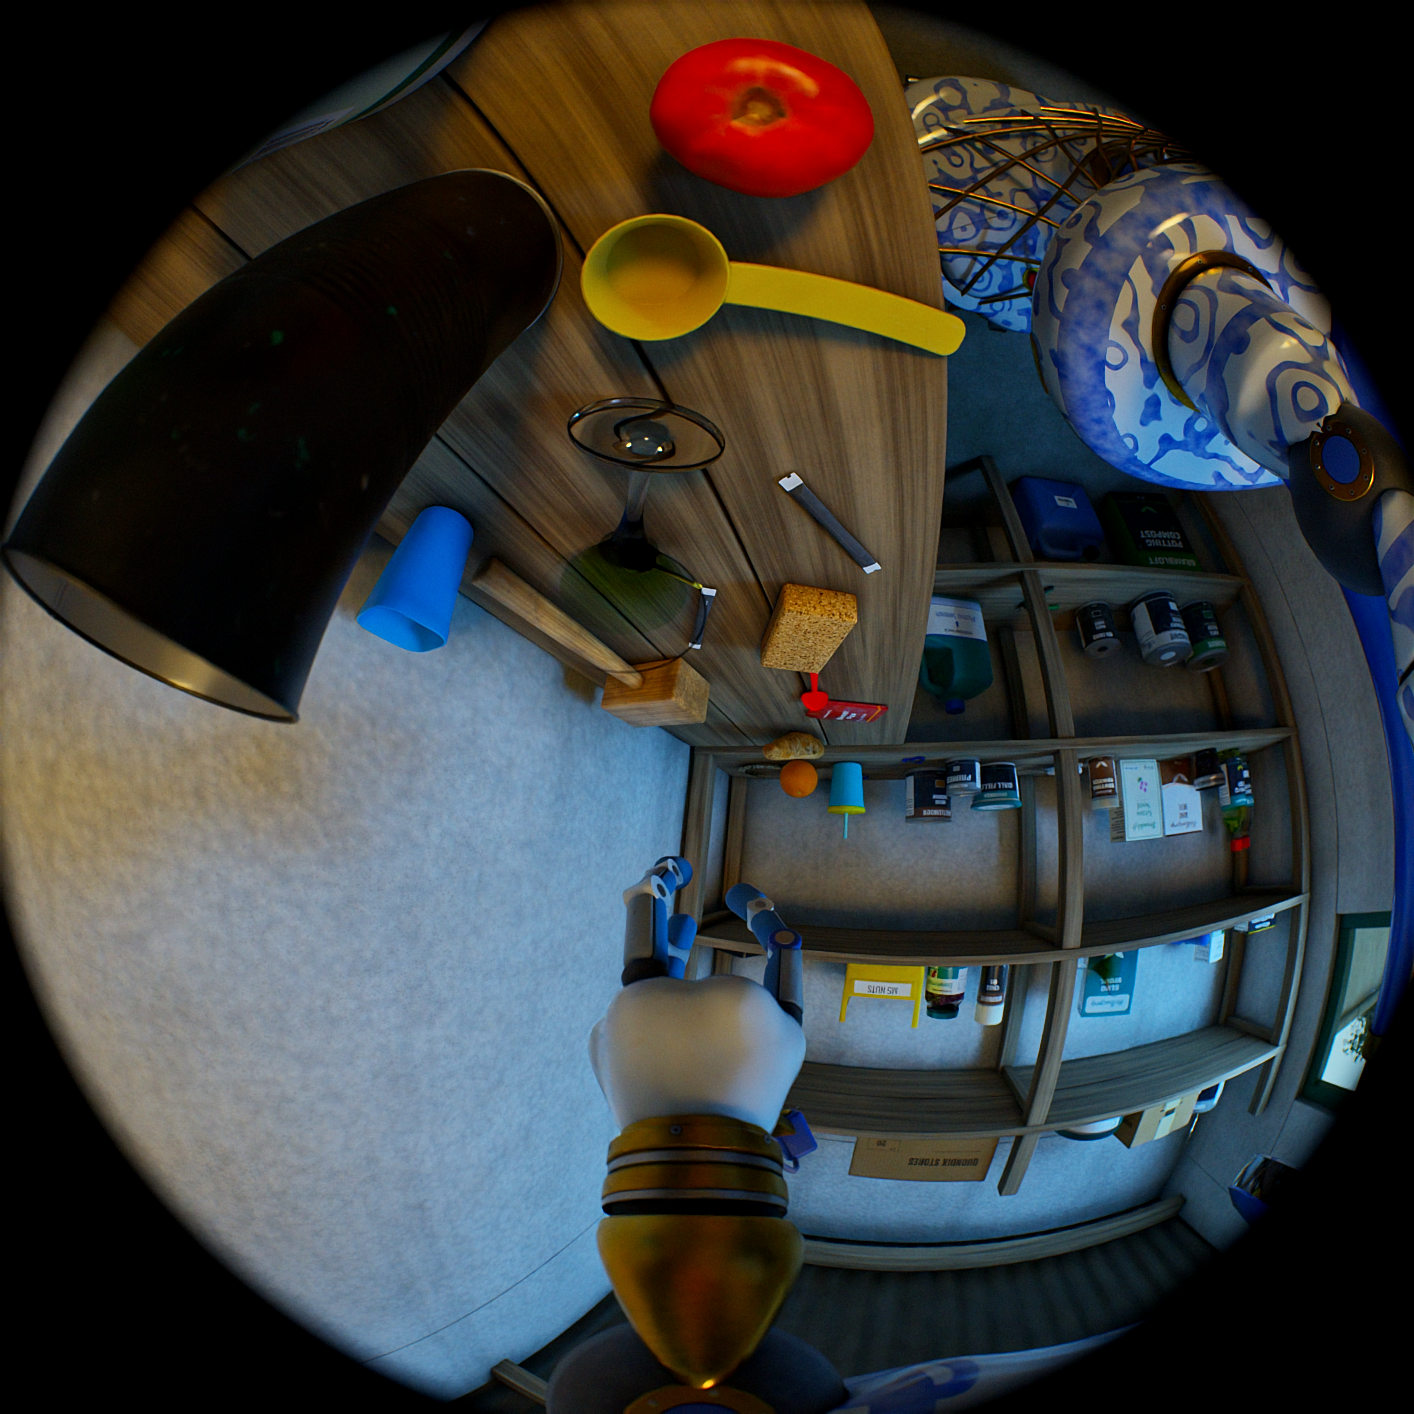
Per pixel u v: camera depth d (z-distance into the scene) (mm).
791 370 161
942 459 195
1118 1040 569
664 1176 72
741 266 97
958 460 948
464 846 386
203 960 118
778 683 538
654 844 768
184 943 107
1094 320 132
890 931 892
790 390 173
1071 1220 330
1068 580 768
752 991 136
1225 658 609
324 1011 203
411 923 311
